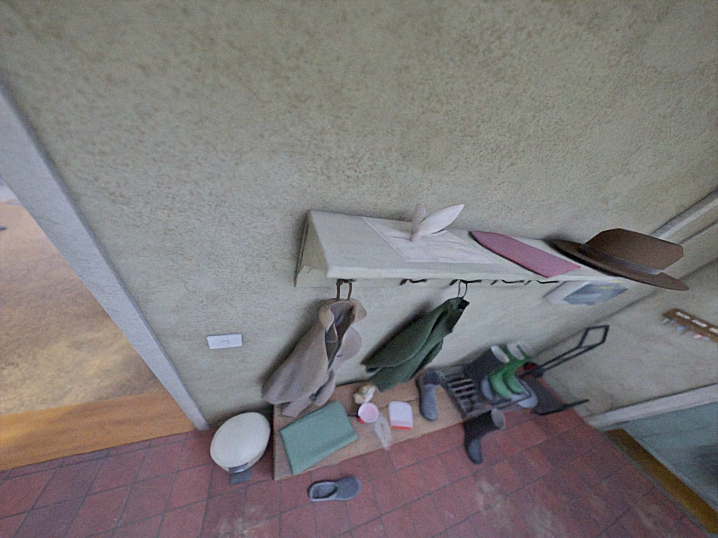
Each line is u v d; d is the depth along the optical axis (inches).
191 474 43.82
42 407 47.33
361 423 44.59
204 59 10.12
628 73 15.54
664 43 14.68
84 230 13.65
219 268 18.92
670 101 18.10
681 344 59.25
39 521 35.54
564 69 14.29
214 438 40.07
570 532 49.32
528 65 13.61
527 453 61.97
